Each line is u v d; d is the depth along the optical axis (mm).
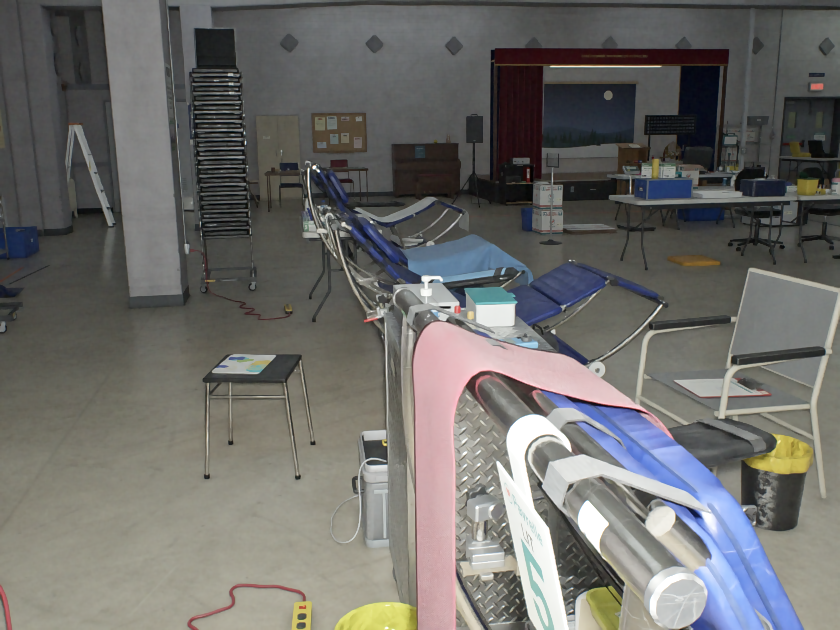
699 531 495
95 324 6320
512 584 2140
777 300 3327
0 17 11055
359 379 4845
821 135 19804
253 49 16918
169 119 6657
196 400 4505
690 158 12129
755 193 8404
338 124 17537
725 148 18647
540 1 12323
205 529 3045
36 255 9929
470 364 707
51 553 2885
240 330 6070
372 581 2680
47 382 4865
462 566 1163
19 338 5918
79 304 7063
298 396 4550
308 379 4858
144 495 3336
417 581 921
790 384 4648
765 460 2912
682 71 16601
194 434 4000
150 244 6809
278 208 15492
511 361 780
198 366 5155
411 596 2105
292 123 16943
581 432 601
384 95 17580
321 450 3780
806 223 11864
